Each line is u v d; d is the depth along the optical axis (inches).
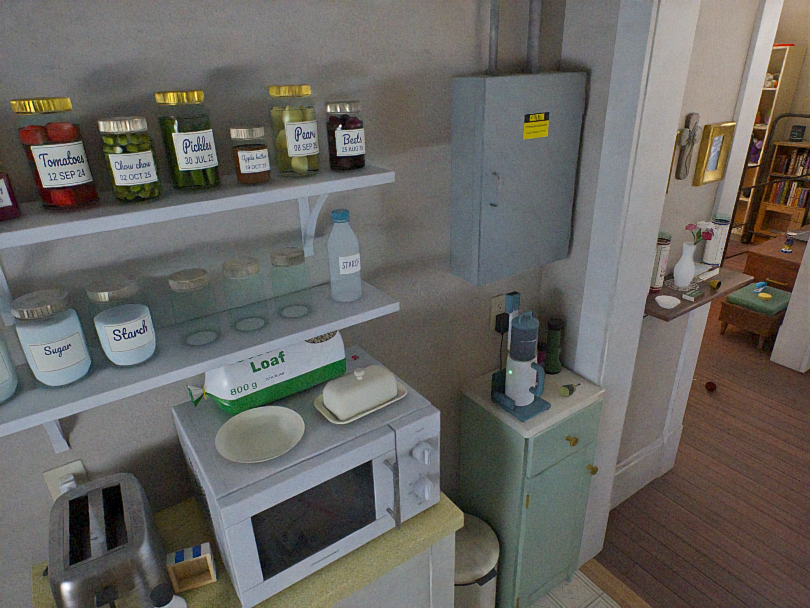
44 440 41.49
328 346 45.94
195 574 41.89
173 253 42.23
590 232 61.50
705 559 82.46
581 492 69.54
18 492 41.70
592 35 54.84
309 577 41.75
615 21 52.42
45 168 31.38
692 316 84.57
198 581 41.32
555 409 61.23
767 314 134.90
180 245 42.33
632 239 59.06
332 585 41.06
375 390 43.09
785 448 104.77
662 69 51.90
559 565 73.89
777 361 132.81
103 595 33.71
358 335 55.68
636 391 83.59
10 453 40.41
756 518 89.39
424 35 48.25
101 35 34.94
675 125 56.34
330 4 42.60
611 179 56.51
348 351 52.55
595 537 81.13
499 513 67.08
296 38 42.00
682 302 68.00
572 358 69.04
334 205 48.91
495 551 65.46
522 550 65.85
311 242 48.34
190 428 42.12
